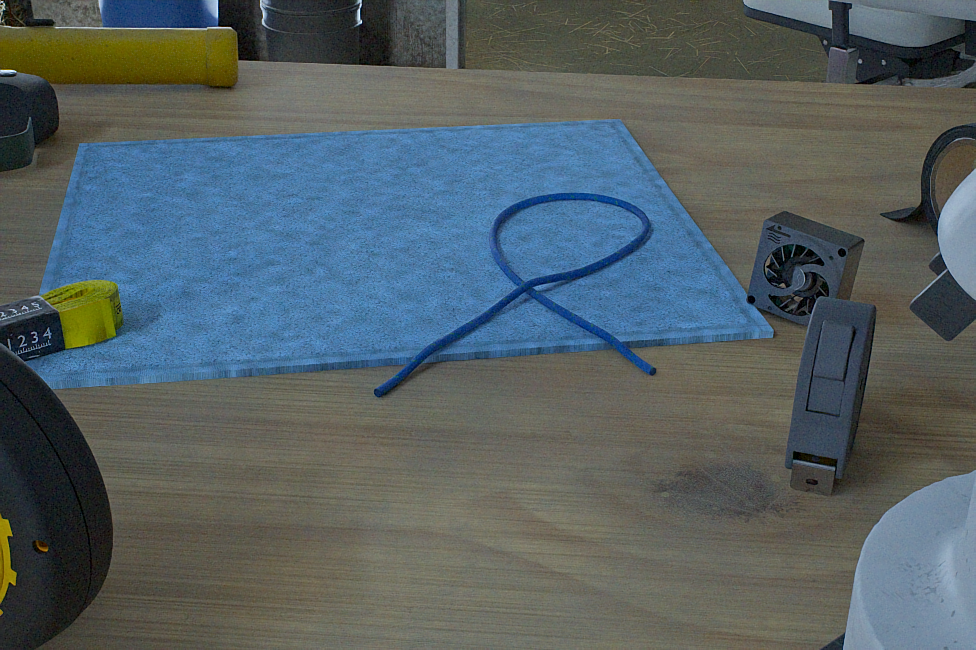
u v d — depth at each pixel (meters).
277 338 0.673
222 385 0.642
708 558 0.534
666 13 4.355
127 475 0.577
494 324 0.689
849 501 0.568
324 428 0.611
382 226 0.790
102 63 0.979
